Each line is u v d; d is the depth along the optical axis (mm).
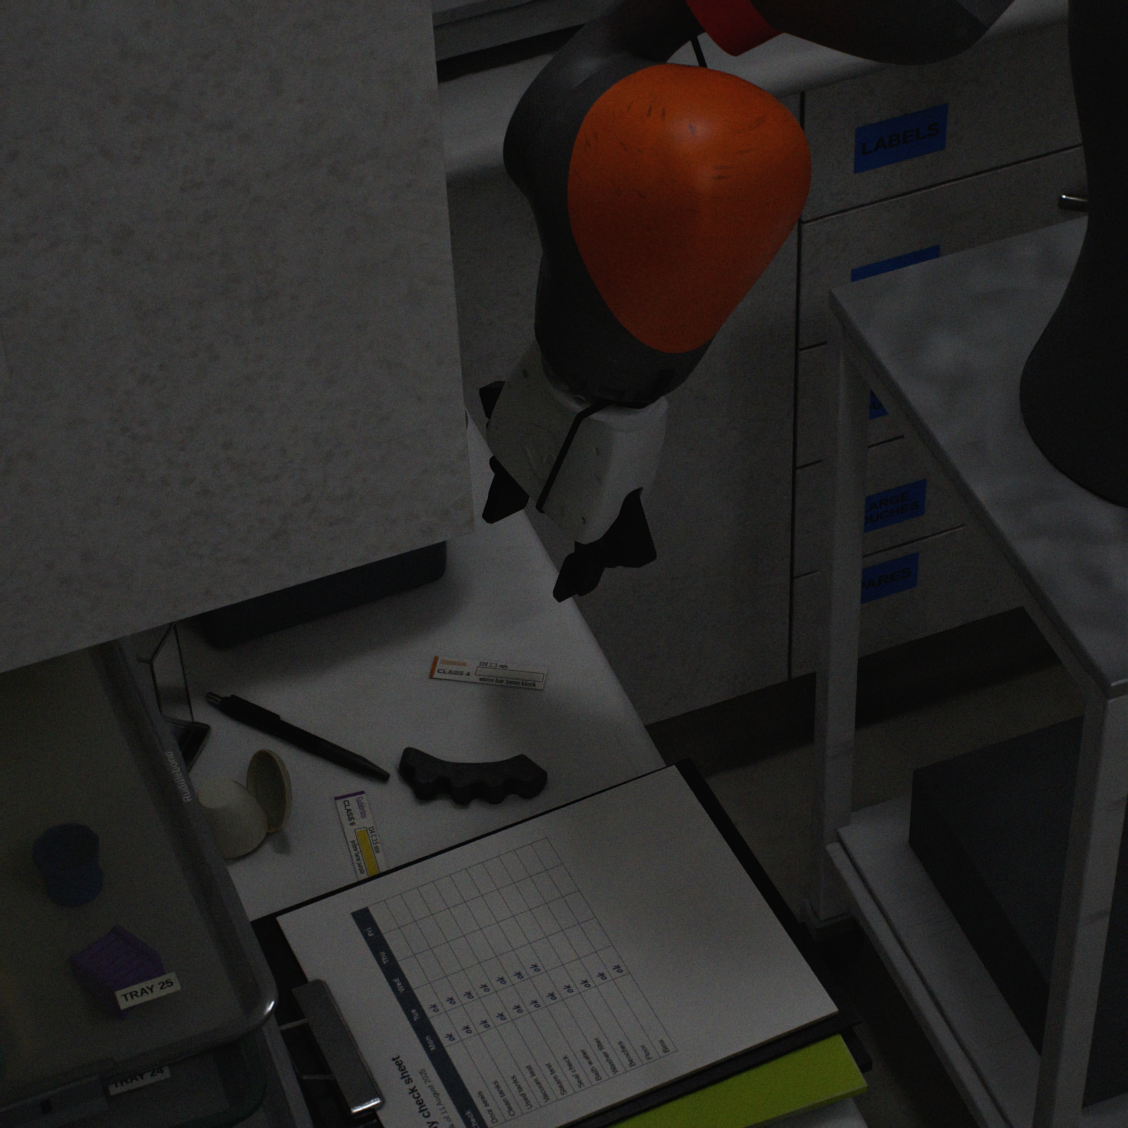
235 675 1972
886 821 2728
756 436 2722
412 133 1056
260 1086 1482
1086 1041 2300
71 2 969
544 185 1612
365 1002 1757
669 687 2912
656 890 1808
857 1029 2836
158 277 1057
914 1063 2807
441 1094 1710
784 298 2618
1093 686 2029
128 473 1113
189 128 1020
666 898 1803
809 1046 1733
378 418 1141
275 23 1004
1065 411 2130
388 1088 1714
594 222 1587
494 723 1935
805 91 2469
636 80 1599
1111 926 2510
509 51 2447
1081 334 2104
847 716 2618
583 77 1616
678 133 1557
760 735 3095
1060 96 2580
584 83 1614
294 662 1979
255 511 1149
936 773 2634
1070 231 2335
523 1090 1710
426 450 1162
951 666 3149
